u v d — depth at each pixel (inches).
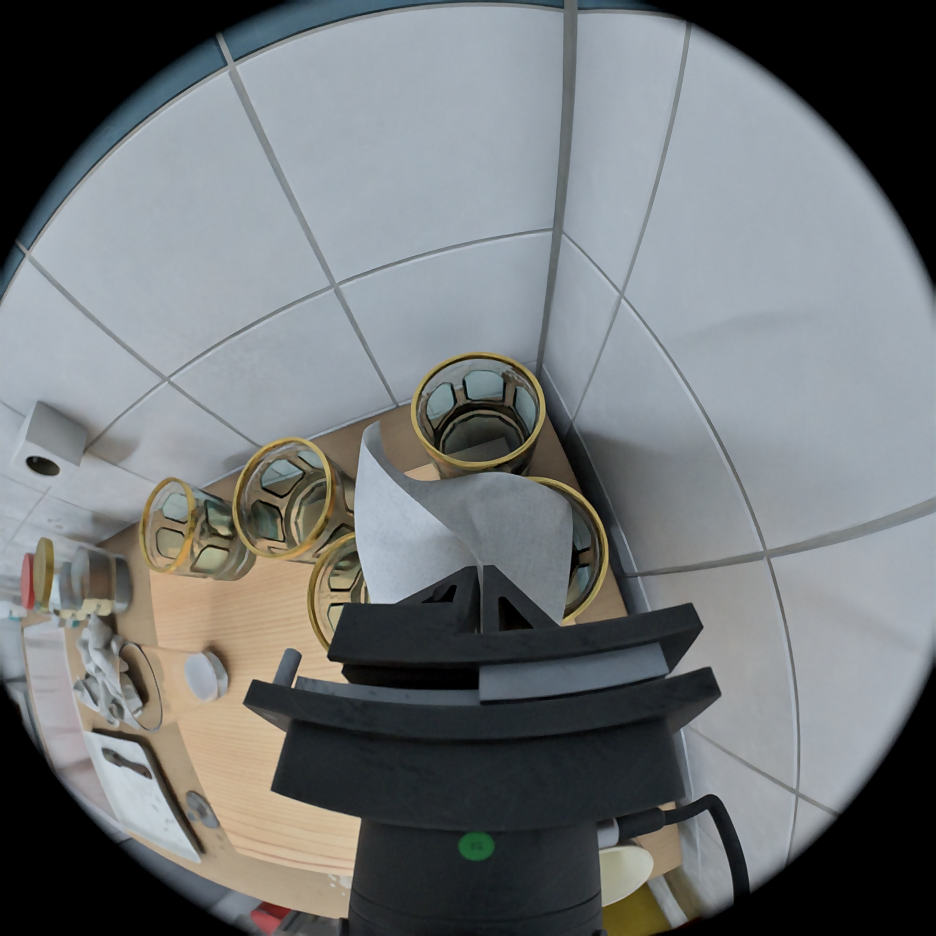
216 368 7.41
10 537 6.31
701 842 4.84
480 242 6.92
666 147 2.63
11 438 3.67
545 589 6.25
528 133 4.23
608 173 4.11
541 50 2.32
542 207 6.17
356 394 11.03
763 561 3.99
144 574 11.28
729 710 4.95
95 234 2.35
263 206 4.23
